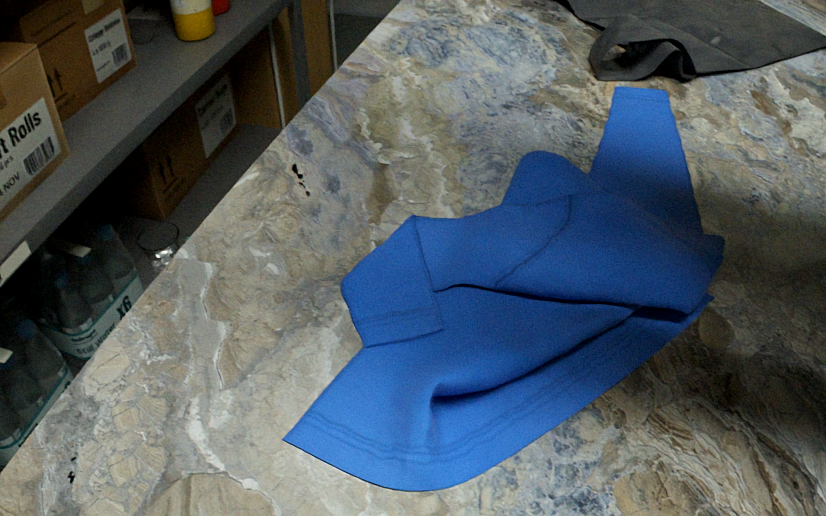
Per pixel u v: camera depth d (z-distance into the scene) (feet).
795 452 1.329
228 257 1.786
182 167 5.539
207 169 5.919
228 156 6.057
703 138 2.141
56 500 1.286
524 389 1.466
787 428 1.372
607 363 1.508
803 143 2.124
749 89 2.368
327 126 2.213
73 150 3.771
